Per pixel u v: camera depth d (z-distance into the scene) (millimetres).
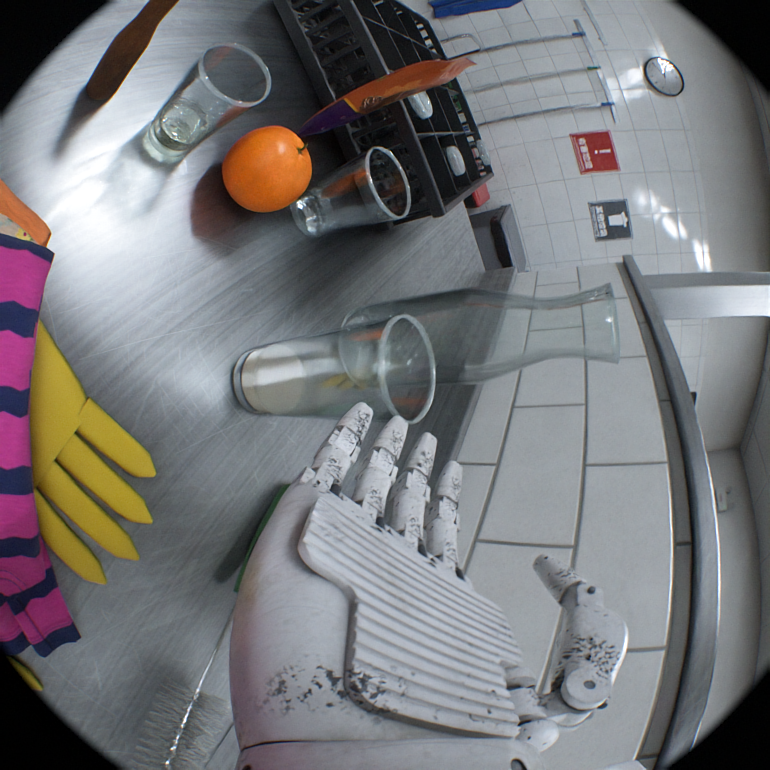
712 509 218
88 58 103
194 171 223
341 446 151
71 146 127
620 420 374
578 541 283
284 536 76
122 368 185
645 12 839
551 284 729
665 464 298
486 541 326
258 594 58
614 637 77
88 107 126
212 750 161
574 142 1805
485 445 434
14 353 100
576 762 114
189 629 196
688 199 1631
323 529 76
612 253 2171
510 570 289
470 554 320
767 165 1047
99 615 138
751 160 1126
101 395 172
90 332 165
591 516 298
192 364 233
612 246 2141
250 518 267
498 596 272
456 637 68
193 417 232
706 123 1195
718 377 2232
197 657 193
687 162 1473
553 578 123
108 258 172
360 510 113
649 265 2078
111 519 161
